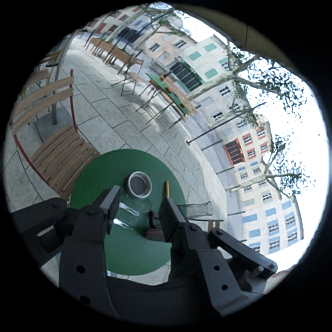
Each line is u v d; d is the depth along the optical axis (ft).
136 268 0.717
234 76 7.612
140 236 0.999
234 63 7.411
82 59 2.565
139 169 1.411
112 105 4.197
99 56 4.168
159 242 1.134
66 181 1.077
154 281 2.132
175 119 9.668
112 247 0.704
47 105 0.482
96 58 3.824
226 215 11.920
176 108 6.531
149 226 1.154
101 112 3.581
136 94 6.245
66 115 2.070
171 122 8.586
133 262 0.748
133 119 5.050
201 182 8.512
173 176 1.941
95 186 0.874
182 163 7.154
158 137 6.162
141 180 1.333
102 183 0.948
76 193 0.687
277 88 3.663
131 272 0.644
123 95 5.107
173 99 4.319
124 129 4.343
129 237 0.900
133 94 5.960
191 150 9.463
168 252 1.140
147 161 1.585
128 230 0.936
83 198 0.728
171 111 9.888
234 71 6.840
